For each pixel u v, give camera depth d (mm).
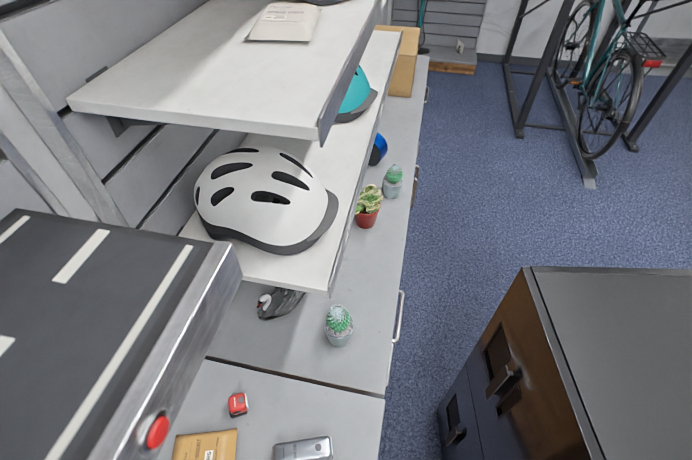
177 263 335
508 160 2678
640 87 2110
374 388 807
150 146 574
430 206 2350
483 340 1001
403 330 1773
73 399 254
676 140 2852
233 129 401
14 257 339
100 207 511
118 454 230
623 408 591
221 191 600
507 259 2064
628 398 601
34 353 277
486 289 1930
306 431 658
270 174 594
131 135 531
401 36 1312
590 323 692
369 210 1053
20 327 291
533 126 2972
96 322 294
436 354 1691
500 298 1892
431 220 2267
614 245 2133
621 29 2377
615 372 630
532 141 2843
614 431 568
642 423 576
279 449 601
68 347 280
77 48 428
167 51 509
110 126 491
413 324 1794
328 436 619
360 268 1028
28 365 271
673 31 3510
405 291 1922
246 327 905
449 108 3171
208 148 742
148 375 262
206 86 439
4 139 365
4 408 251
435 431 1472
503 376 818
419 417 1508
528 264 2040
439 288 1934
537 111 3147
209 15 607
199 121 402
